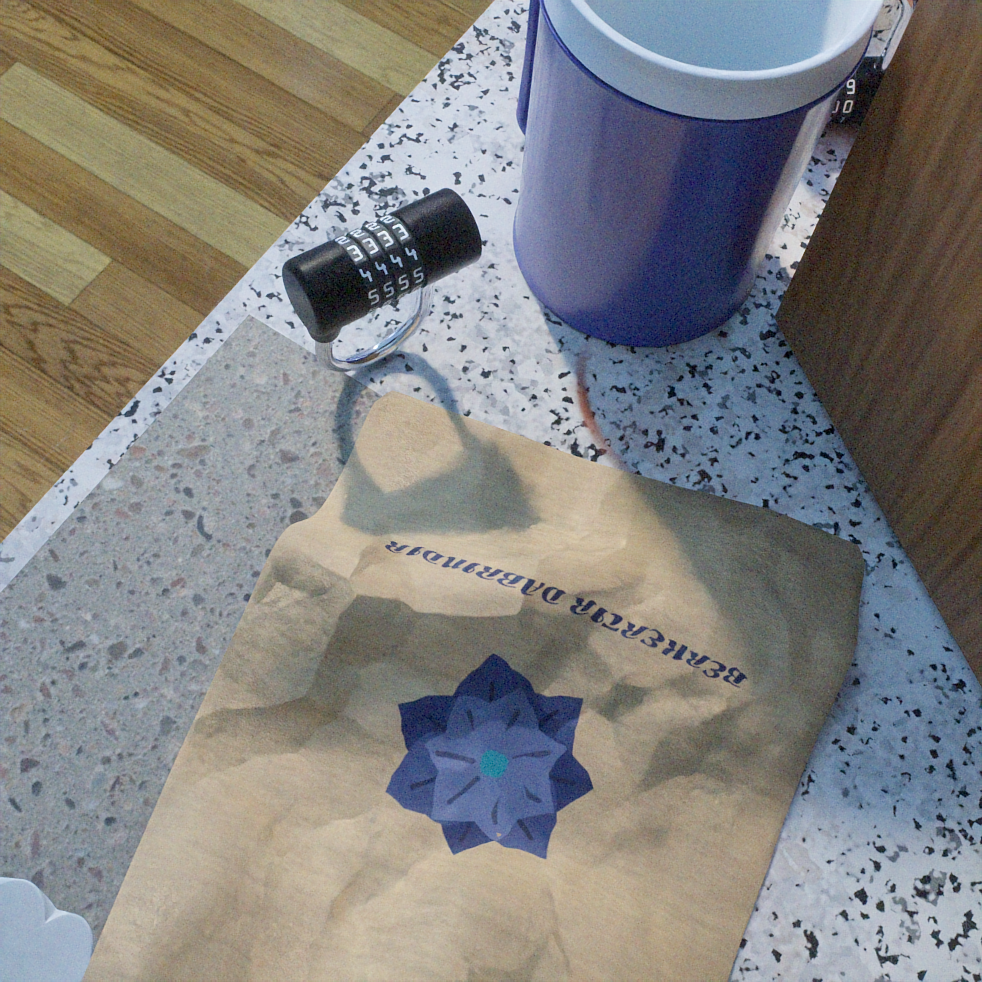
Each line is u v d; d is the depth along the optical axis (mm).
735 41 448
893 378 416
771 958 389
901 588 444
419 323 459
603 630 402
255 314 472
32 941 355
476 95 523
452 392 464
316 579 396
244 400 456
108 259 1555
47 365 1488
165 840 372
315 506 440
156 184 1607
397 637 395
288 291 408
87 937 354
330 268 394
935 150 360
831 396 459
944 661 434
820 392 466
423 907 373
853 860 403
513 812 399
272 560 399
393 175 503
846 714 423
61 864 385
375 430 452
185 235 1578
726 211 406
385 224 405
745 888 395
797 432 467
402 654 397
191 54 1699
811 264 444
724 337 482
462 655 400
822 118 389
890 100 372
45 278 1537
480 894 375
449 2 1771
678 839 399
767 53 440
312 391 459
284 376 461
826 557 440
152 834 372
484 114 519
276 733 403
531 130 428
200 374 459
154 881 363
